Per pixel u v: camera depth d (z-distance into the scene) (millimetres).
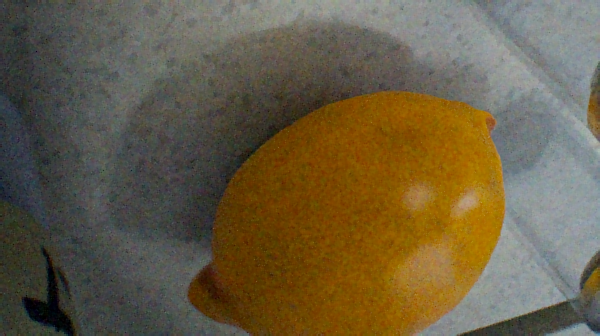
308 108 304
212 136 292
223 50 278
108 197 286
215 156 297
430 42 314
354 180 259
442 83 326
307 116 285
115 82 266
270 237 258
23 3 240
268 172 267
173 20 264
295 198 258
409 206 259
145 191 291
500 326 450
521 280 413
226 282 268
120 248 298
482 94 338
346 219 256
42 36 247
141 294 313
